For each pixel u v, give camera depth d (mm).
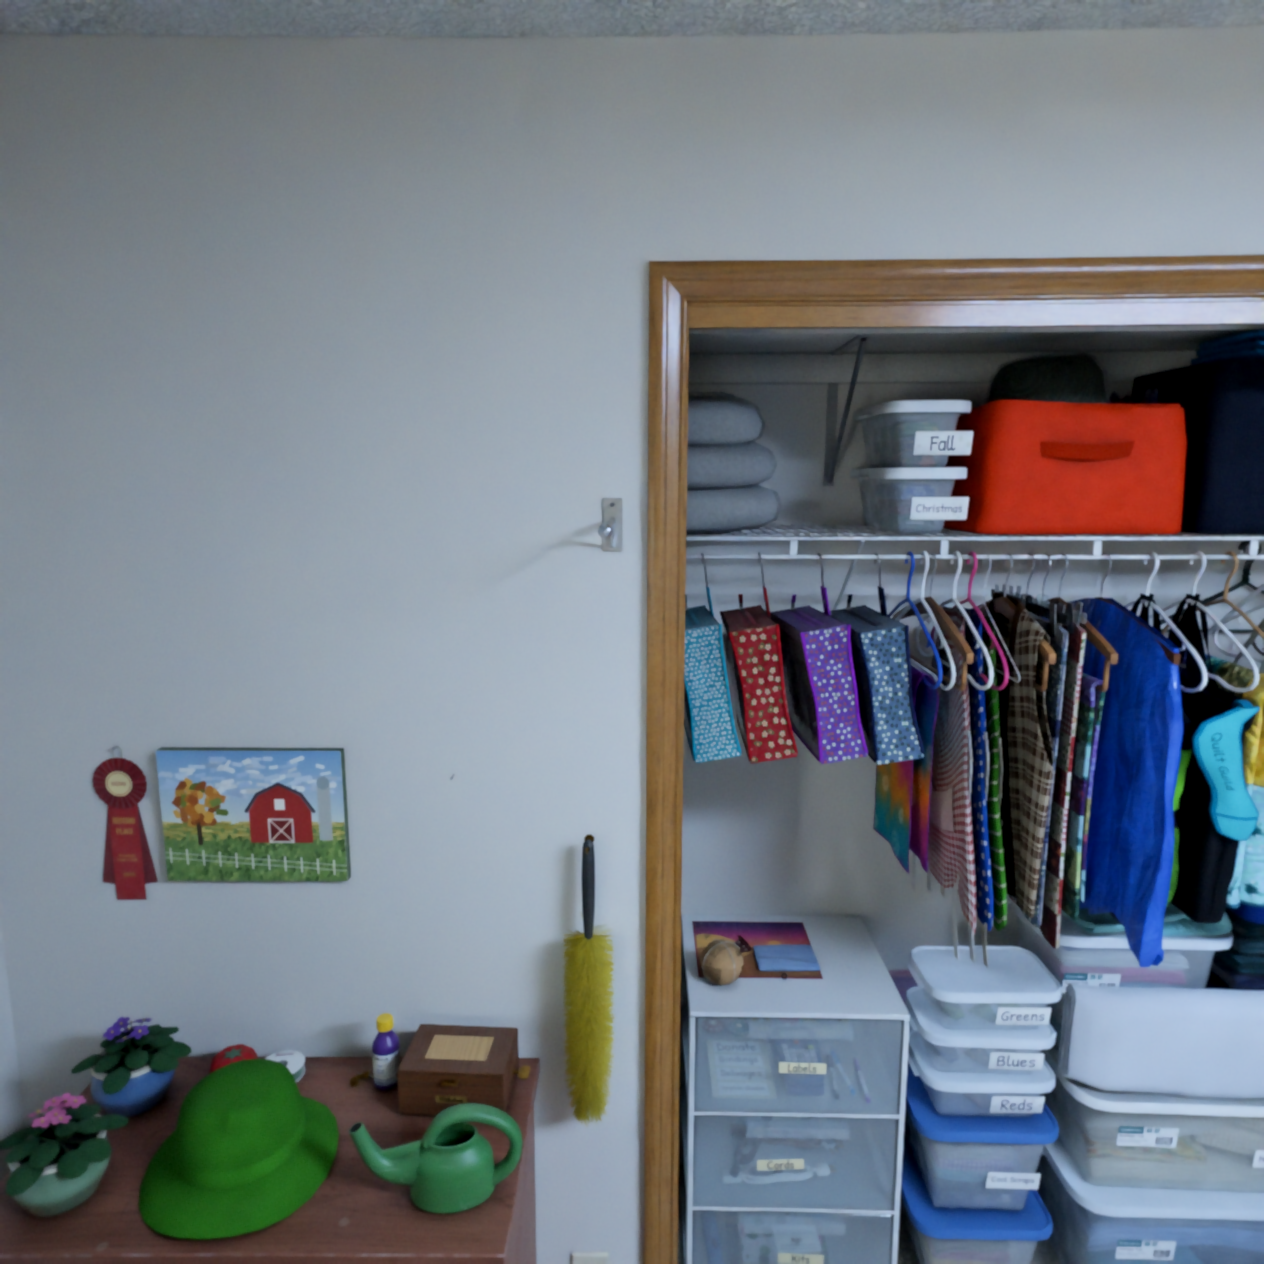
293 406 1394
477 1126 1407
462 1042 1478
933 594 2163
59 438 1408
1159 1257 1928
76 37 1307
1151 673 1607
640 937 1545
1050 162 1316
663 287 1339
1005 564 2147
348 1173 1315
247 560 1438
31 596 1454
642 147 1320
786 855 2288
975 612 1752
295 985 1571
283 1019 1583
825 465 2107
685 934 2185
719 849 2288
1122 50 1289
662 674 1447
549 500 1413
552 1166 1627
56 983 1576
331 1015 1580
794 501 2128
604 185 1330
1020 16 1245
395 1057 1486
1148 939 1621
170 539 1434
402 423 1396
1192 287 1335
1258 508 1741
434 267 1354
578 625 1449
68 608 1457
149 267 1361
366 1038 1587
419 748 1490
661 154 1321
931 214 1330
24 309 1375
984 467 1766
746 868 2296
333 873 1512
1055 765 1693
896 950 2330
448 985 1566
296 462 1409
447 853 1523
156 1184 1268
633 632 1449
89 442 1409
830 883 2300
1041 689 1596
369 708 1479
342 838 1501
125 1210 1256
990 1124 1905
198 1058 1573
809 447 2105
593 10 1223
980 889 1680
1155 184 1319
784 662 1832
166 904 1547
